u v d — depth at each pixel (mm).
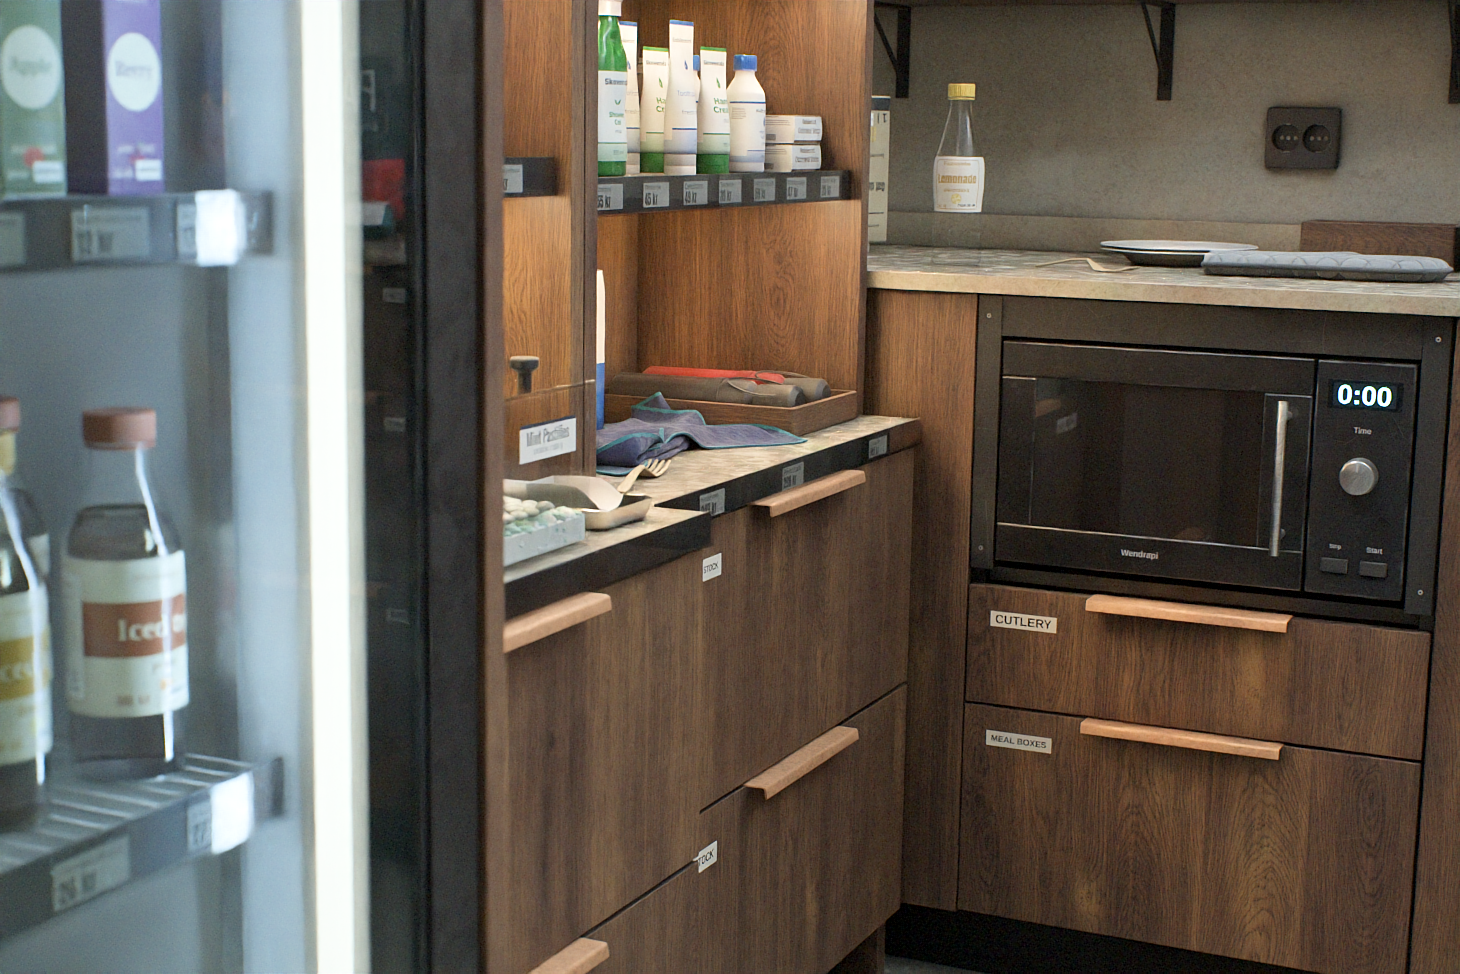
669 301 2762
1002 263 2853
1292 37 2993
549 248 2000
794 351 2697
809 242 2667
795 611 2370
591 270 2029
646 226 2761
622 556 1839
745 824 2295
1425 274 2587
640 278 2775
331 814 1244
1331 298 2438
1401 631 2479
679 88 2318
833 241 2653
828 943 2549
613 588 1844
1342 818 2539
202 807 1198
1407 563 2465
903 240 3271
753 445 2403
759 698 2300
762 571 2279
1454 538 2438
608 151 2162
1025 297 2613
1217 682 2579
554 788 1780
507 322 2031
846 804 2563
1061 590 2916
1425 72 2925
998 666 2697
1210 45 3042
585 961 1804
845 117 2623
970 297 2643
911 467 2667
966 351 2655
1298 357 2485
